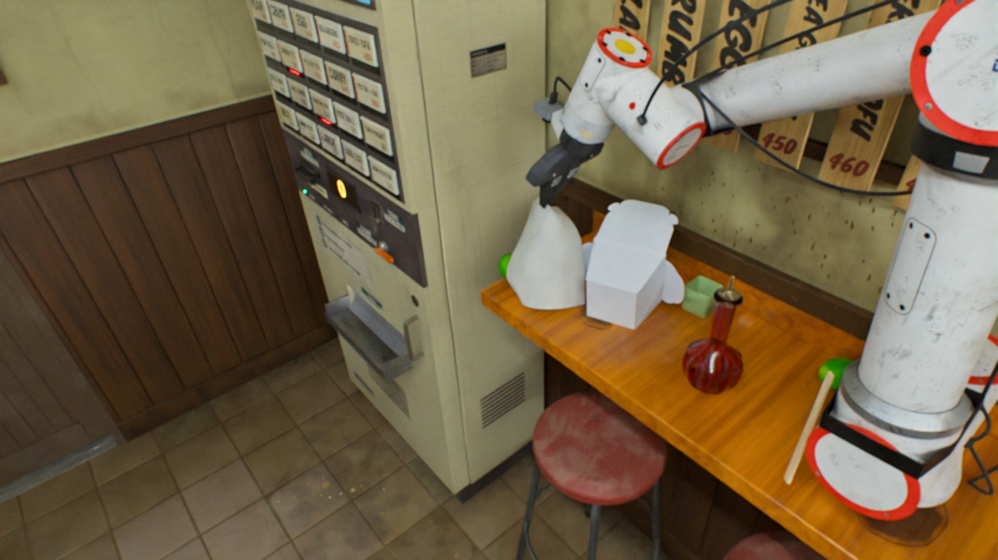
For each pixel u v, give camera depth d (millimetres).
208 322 2069
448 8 1021
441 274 1299
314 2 1120
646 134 757
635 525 1738
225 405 2182
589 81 798
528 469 1916
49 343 1768
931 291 518
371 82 1058
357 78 1092
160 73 1647
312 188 1580
